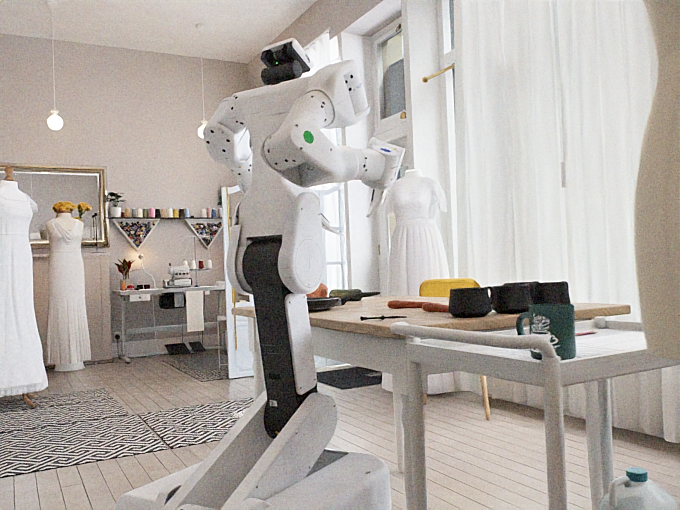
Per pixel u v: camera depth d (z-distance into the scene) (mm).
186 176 7416
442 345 1395
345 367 5560
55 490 2641
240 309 2352
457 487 2480
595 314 1704
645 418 2985
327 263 5640
